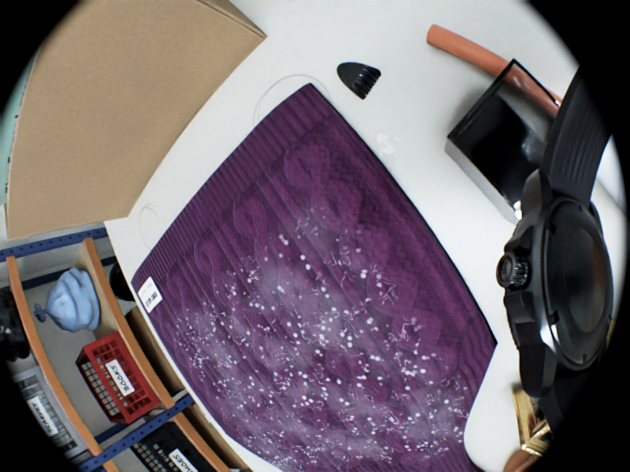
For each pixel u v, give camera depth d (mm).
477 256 215
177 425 992
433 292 224
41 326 990
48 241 896
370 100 232
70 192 263
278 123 255
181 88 259
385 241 234
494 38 168
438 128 212
